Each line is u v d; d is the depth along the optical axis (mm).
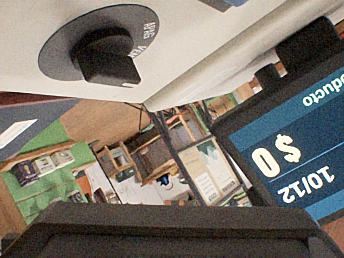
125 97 323
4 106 623
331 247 142
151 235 141
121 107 5757
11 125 720
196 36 281
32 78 243
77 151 6264
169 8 237
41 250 143
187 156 4295
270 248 133
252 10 279
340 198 369
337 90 332
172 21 251
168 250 131
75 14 207
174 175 8247
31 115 730
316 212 380
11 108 646
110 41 228
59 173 3004
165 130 4094
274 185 380
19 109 670
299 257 127
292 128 355
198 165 4374
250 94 7772
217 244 136
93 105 4903
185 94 352
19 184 2695
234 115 365
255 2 271
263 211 159
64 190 2964
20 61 223
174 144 8616
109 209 158
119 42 232
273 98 349
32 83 248
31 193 2734
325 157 357
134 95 326
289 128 355
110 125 6467
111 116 5936
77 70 255
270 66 446
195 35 279
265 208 162
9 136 769
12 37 201
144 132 8850
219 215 154
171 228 143
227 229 142
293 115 350
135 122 7366
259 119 359
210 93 421
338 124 343
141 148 8450
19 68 228
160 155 8792
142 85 316
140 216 152
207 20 267
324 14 348
